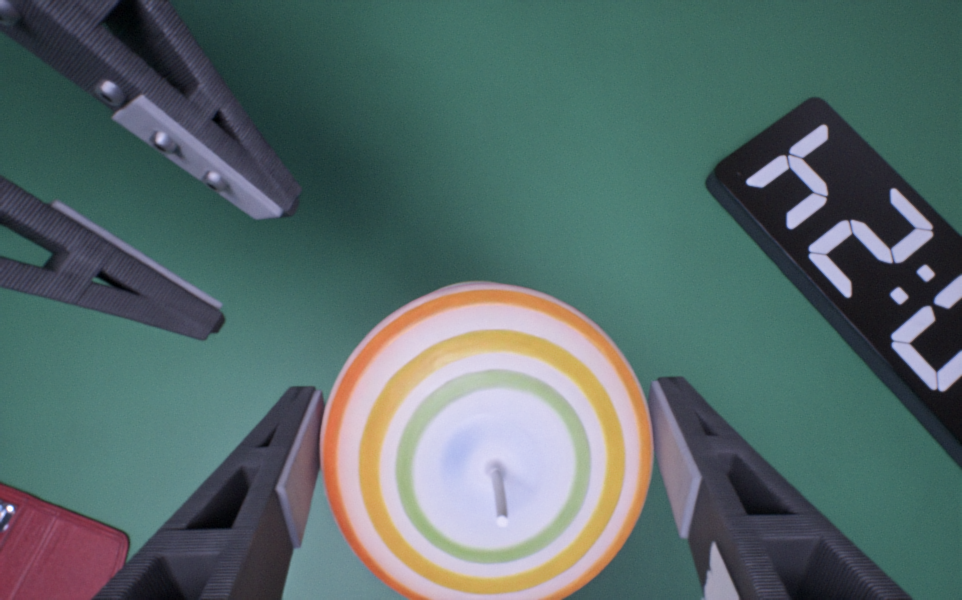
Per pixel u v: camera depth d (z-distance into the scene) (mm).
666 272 377
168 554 68
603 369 89
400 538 87
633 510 90
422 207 383
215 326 78
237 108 77
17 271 62
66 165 381
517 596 90
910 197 380
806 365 364
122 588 64
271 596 74
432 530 86
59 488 328
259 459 81
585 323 90
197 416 341
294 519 81
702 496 77
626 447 89
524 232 381
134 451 335
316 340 356
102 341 351
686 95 414
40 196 375
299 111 399
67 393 342
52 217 64
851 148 388
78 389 343
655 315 369
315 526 327
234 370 349
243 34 414
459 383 85
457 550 86
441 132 398
